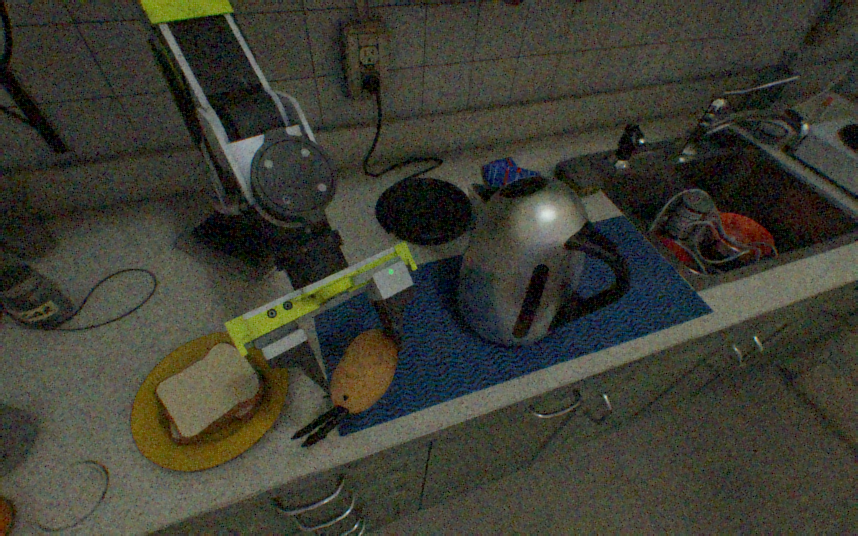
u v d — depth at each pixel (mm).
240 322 343
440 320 658
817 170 998
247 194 314
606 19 873
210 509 472
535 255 484
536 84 934
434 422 554
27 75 607
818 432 1536
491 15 781
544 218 471
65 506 465
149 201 792
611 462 1417
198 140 550
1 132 648
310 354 364
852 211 913
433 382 589
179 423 500
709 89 1121
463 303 613
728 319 699
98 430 519
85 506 466
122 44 619
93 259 693
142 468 495
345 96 799
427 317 660
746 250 968
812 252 817
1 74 522
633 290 725
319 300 359
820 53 1203
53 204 739
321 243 353
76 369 568
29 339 593
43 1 555
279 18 664
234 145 319
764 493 1385
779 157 1043
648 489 1369
